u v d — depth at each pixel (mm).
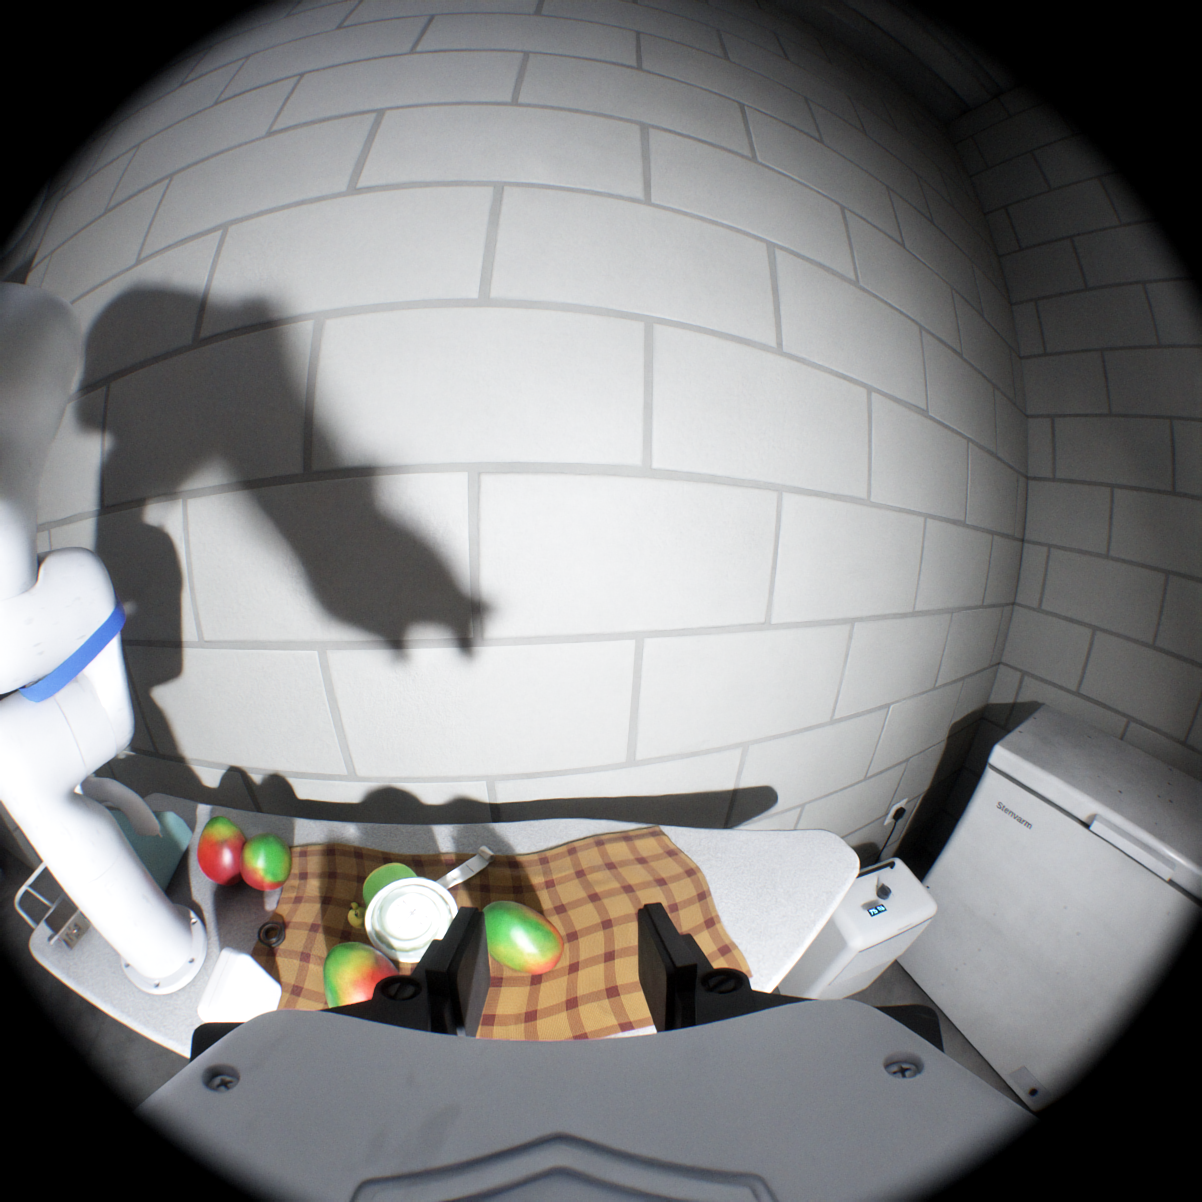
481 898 353
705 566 544
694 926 321
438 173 319
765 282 461
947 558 693
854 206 445
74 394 221
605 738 575
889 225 469
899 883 625
